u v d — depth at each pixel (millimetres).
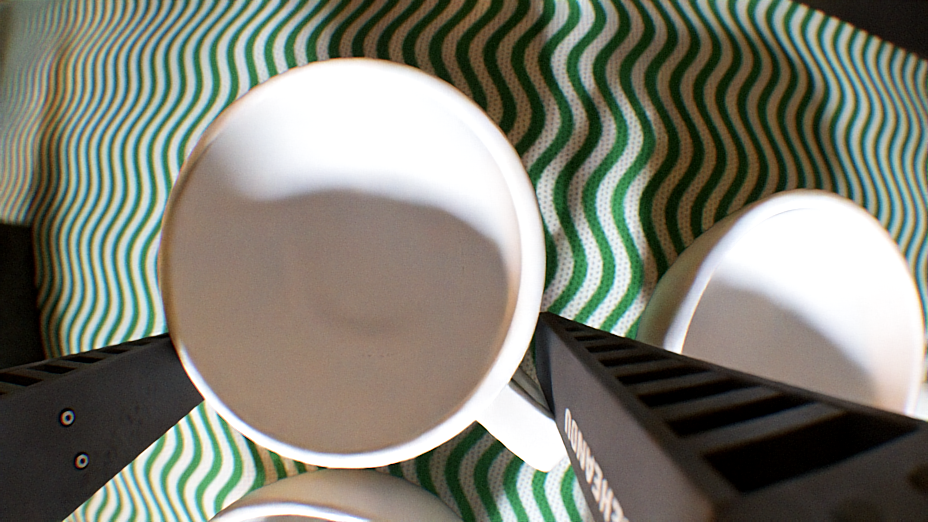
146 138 158
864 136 133
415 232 136
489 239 114
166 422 80
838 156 133
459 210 126
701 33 143
